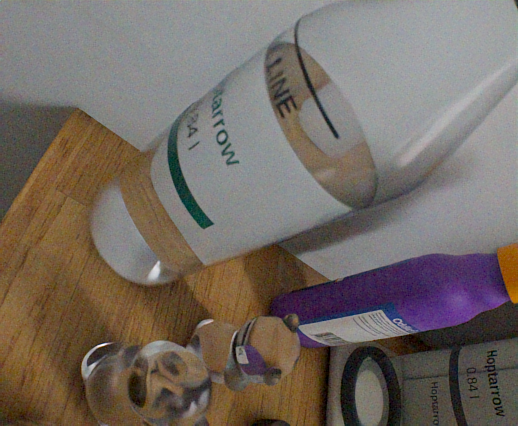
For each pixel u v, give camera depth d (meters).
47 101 0.249
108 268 0.230
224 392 0.261
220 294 0.292
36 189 0.210
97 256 0.227
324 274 0.408
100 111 0.252
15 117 0.266
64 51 0.212
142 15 0.188
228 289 0.300
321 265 0.392
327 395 0.335
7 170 0.328
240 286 0.311
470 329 0.497
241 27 0.189
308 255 0.378
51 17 0.193
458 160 0.243
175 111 0.245
